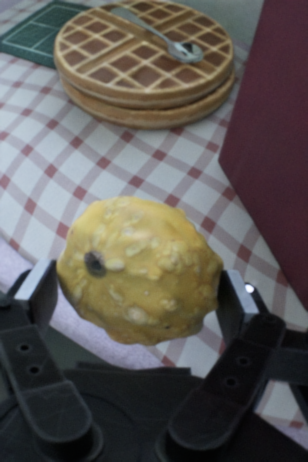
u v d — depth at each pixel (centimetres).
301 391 10.4
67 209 26.5
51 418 5.9
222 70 29.2
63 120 30.8
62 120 30.8
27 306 11.6
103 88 27.3
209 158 29.6
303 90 16.7
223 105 32.8
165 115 28.8
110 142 29.8
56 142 29.5
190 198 27.6
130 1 34.8
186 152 29.7
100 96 27.9
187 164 29.1
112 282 12.5
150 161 29.1
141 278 12.3
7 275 23.9
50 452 5.6
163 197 27.5
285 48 16.6
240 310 11.9
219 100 30.6
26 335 8.7
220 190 28.2
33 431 5.7
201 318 14.4
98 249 12.6
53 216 26.1
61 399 6.4
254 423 7.1
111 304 12.8
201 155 29.6
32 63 34.7
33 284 12.5
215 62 29.9
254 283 24.6
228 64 29.7
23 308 10.7
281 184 21.8
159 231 12.7
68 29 31.6
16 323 9.9
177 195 27.7
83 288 13.1
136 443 6.5
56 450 5.5
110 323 13.1
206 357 22.1
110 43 30.2
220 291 15.1
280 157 20.9
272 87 19.0
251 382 7.6
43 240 25.2
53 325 23.4
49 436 5.5
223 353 8.7
